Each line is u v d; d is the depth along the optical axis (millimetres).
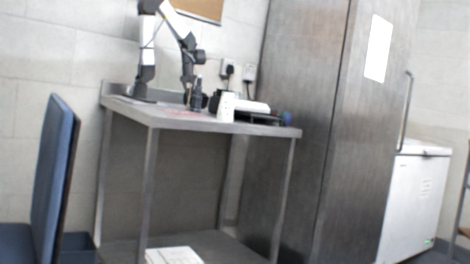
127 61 1868
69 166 1054
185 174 2214
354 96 2054
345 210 2172
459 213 2409
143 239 1483
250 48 2402
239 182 2516
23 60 1538
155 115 1425
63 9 1619
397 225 2799
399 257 2928
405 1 2288
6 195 1565
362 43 2031
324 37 2093
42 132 1262
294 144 2017
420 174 2944
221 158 2381
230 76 2289
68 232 1719
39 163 1240
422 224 3149
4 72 1492
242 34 2341
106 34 1773
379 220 2486
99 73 1781
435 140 3561
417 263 3118
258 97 2443
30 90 1577
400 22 2281
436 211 3336
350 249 2286
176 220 2219
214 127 1616
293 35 2257
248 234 2445
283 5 2328
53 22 1599
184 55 1874
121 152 1921
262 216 2363
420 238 3172
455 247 3360
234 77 2351
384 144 2367
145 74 1736
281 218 2039
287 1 2305
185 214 2257
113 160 1897
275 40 2361
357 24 1973
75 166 1767
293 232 2179
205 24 2148
